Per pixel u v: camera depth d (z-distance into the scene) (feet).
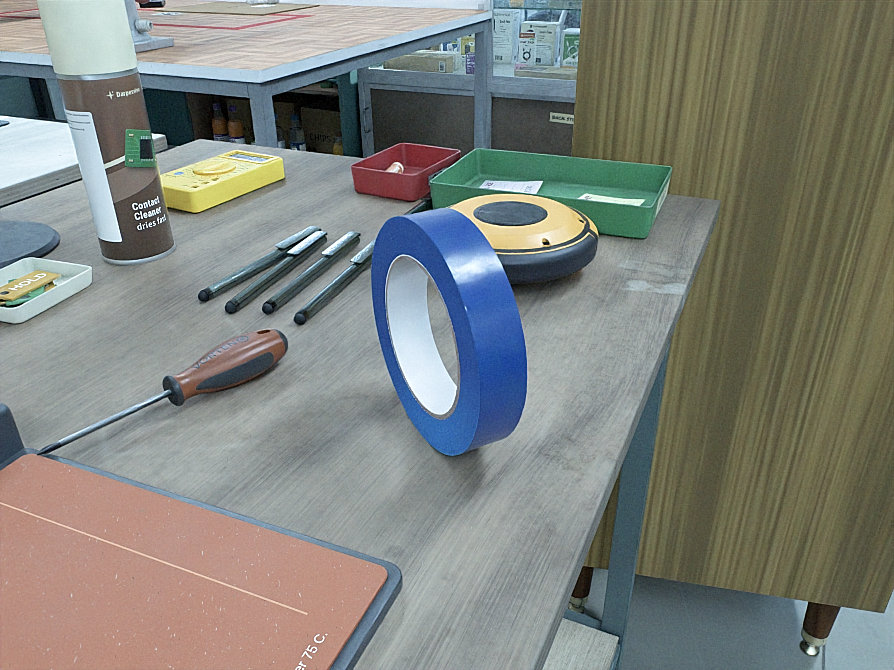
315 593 0.934
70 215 2.280
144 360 1.508
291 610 0.911
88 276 1.804
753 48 2.242
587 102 2.425
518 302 1.715
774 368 2.722
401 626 0.928
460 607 0.952
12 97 11.238
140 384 1.429
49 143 3.053
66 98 1.748
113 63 1.722
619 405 1.344
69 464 1.176
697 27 2.249
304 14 7.159
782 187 2.414
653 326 1.604
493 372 1.023
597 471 1.184
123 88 1.758
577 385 1.404
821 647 3.753
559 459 1.212
